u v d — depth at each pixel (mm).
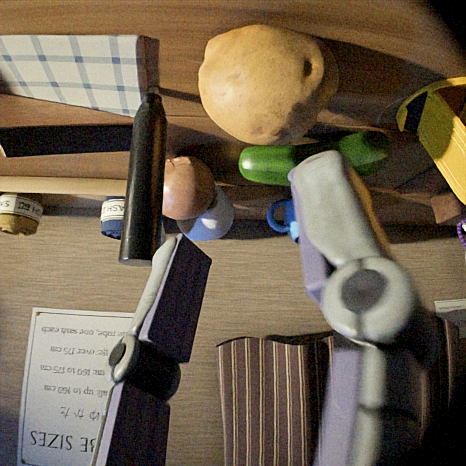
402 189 378
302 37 155
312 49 151
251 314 477
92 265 502
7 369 440
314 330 468
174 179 291
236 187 401
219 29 181
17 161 349
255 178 295
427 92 209
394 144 287
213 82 167
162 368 69
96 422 416
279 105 156
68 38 186
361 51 187
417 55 182
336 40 181
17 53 195
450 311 474
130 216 184
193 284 85
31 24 176
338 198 51
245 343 394
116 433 52
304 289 492
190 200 294
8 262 502
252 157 287
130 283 492
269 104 156
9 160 347
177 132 288
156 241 184
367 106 239
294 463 325
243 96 159
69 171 372
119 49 195
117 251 511
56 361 446
